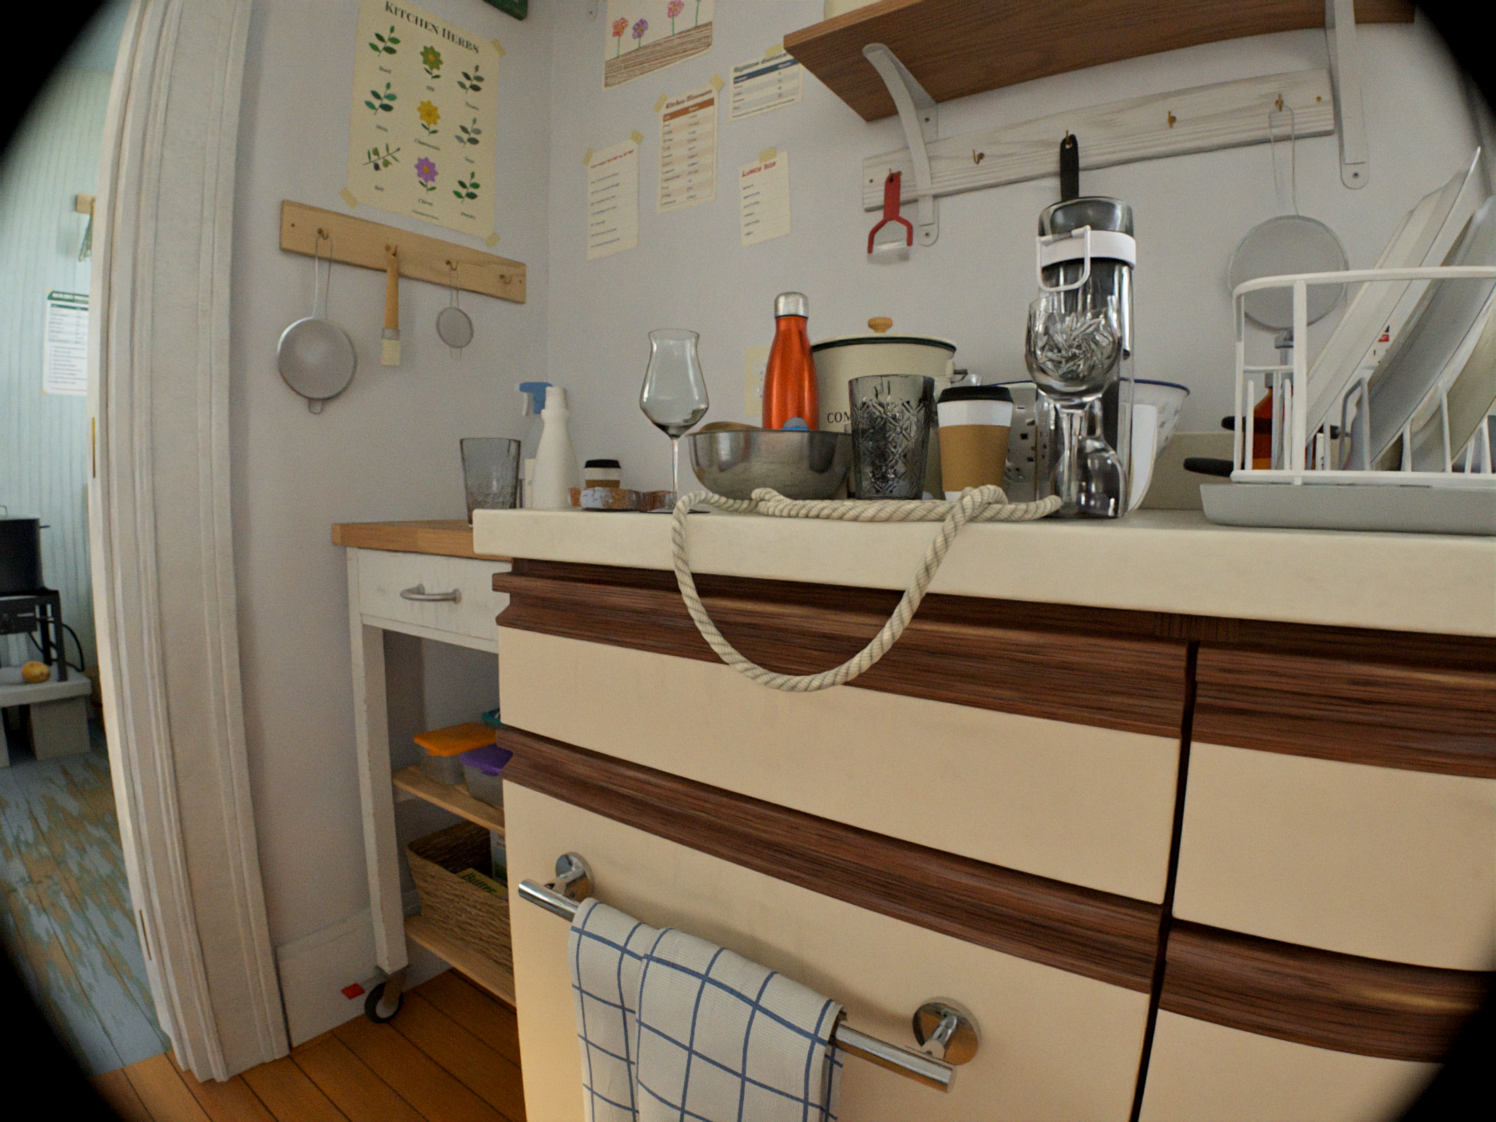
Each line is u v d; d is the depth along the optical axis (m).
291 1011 1.124
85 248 2.612
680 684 0.524
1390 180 0.738
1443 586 0.265
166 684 0.977
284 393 1.115
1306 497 0.344
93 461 0.990
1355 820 0.302
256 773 1.101
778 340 0.896
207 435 1.005
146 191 0.908
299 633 1.155
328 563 1.191
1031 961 0.391
